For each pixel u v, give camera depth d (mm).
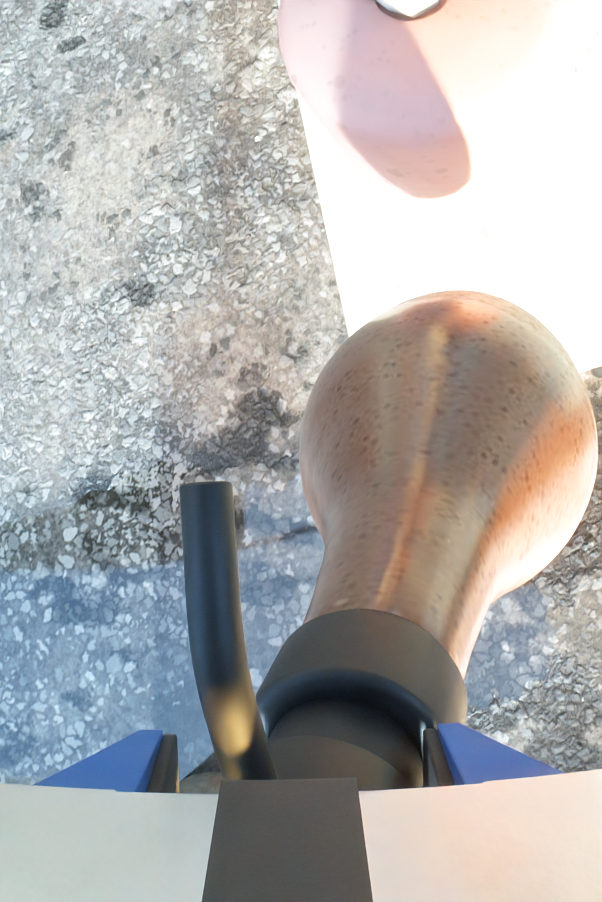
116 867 53
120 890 51
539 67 314
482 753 98
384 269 421
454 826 59
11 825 57
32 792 63
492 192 387
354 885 51
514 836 57
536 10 317
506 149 346
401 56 320
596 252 396
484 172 360
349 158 395
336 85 329
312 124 455
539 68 314
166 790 96
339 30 331
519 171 378
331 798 62
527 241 407
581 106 419
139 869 53
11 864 52
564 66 334
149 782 95
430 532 161
